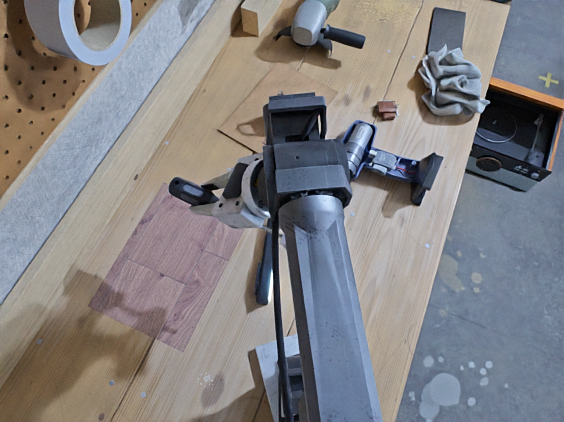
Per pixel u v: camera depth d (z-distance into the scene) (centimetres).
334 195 32.5
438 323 155.5
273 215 34.9
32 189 58.8
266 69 92.2
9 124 48.3
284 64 92.2
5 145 48.8
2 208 51.6
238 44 95.4
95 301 70.7
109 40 49.5
